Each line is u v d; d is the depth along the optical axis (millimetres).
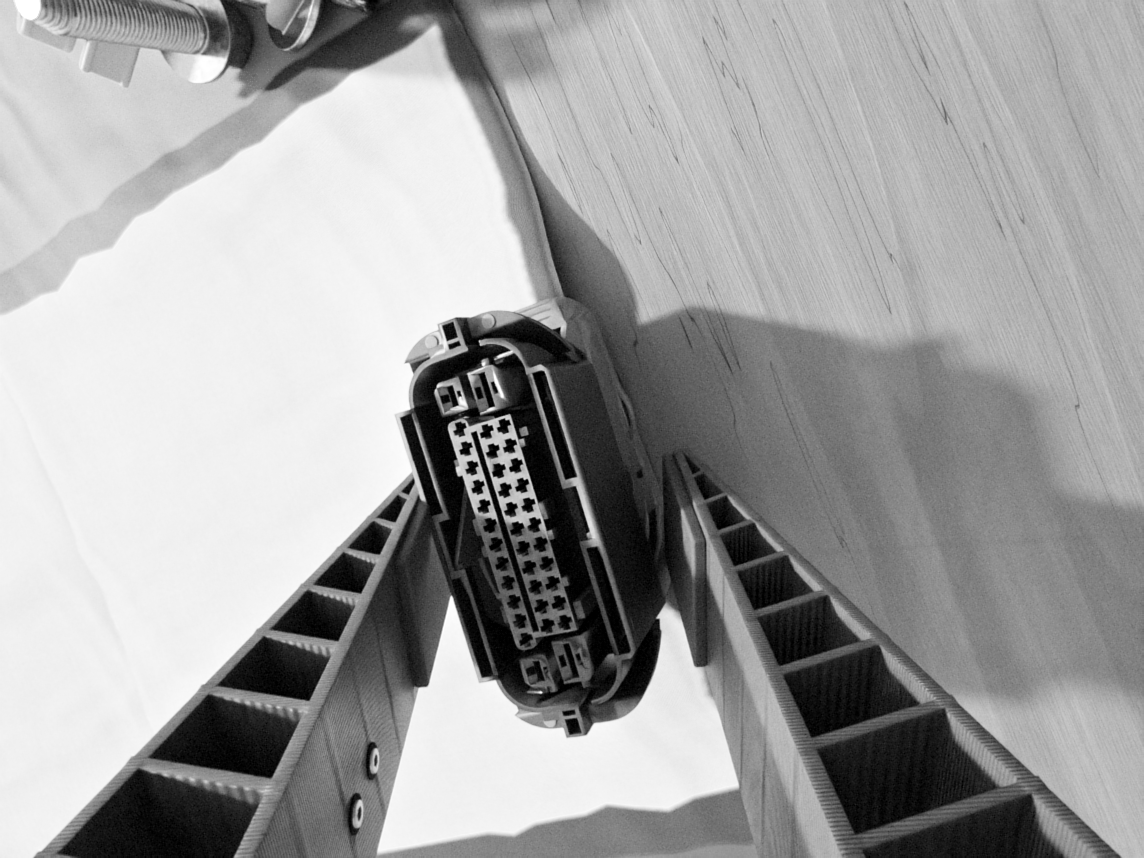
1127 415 121
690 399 145
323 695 73
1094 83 116
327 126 160
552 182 149
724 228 138
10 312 205
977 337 126
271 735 74
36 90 192
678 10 136
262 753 75
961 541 132
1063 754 131
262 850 57
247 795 62
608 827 163
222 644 196
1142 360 119
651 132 141
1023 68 119
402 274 160
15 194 200
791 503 141
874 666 75
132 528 202
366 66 156
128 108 182
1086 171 118
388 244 162
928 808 69
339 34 159
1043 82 118
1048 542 127
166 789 65
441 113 154
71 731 222
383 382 165
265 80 166
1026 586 129
